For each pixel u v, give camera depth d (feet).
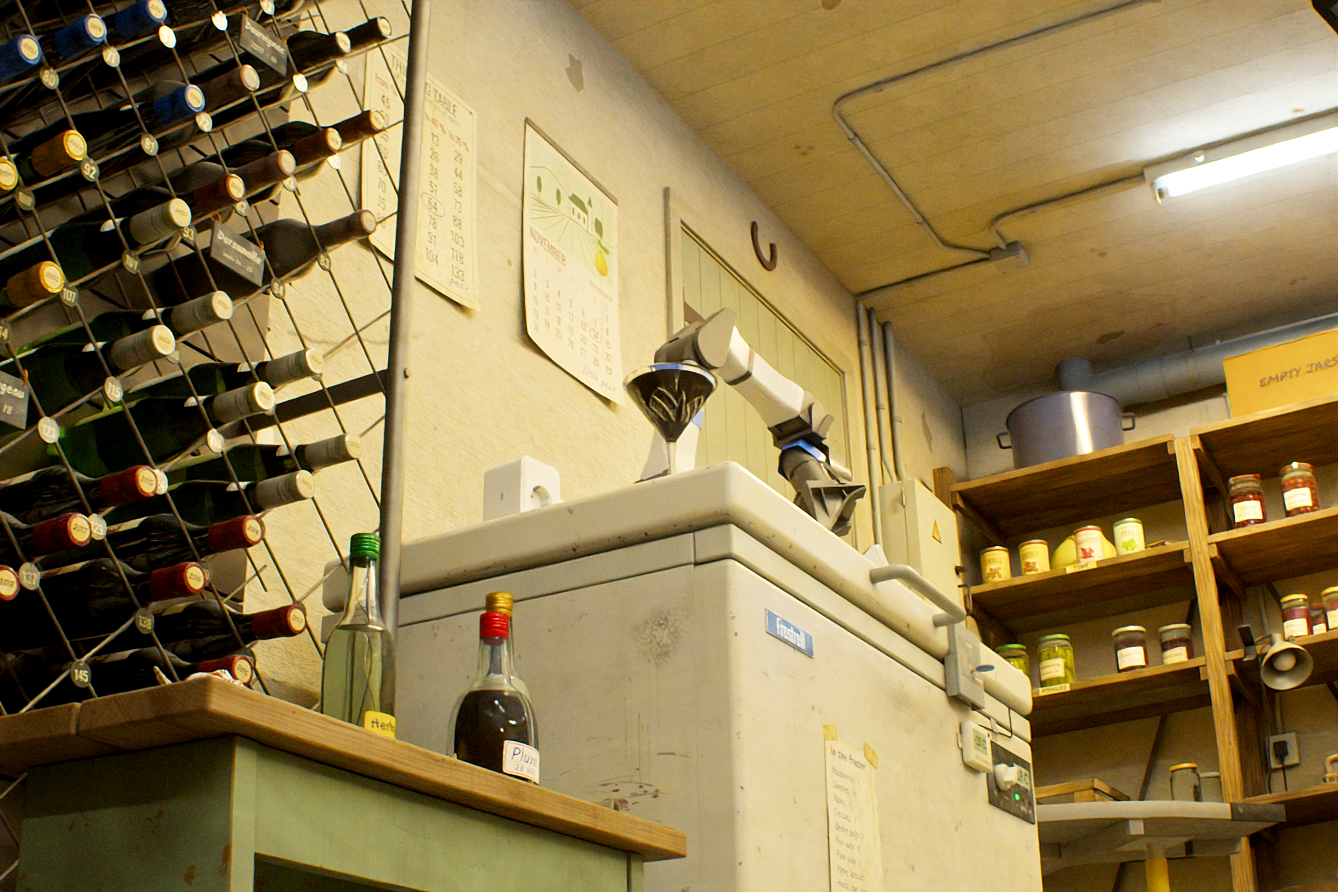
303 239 6.078
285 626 5.120
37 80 5.057
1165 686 13.211
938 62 11.201
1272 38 10.888
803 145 12.121
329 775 3.777
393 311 6.324
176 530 5.162
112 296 6.099
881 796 6.315
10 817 5.102
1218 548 13.126
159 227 5.082
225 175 5.358
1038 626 14.880
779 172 12.448
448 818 4.141
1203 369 14.657
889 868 6.228
